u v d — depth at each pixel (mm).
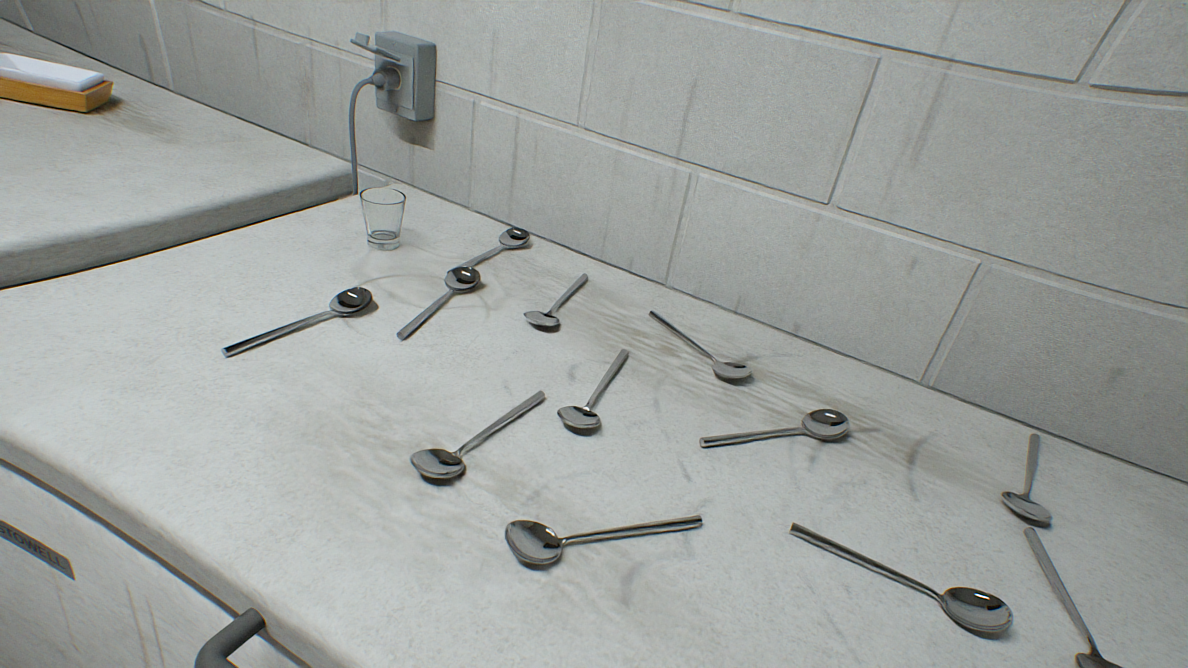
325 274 893
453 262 978
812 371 880
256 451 614
